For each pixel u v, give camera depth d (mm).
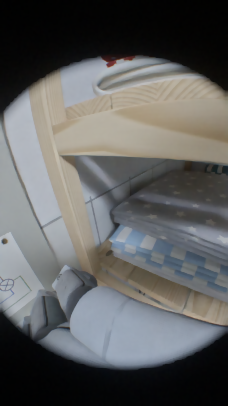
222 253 179
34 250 199
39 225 210
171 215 237
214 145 72
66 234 259
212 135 70
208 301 206
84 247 245
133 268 278
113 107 121
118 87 139
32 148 173
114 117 99
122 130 101
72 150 145
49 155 171
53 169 180
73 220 215
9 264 170
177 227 212
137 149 102
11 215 162
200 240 194
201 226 205
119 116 97
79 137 130
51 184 204
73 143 139
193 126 74
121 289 260
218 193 286
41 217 210
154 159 488
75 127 127
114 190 345
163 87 91
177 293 225
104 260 300
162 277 255
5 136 142
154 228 240
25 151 167
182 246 212
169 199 283
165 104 76
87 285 52
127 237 251
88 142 126
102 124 108
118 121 99
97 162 277
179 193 300
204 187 314
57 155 164
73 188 196
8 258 168
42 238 206
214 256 187
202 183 332
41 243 207
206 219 218
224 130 66
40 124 152
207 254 192
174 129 81
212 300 206
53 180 194
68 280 58
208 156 77
